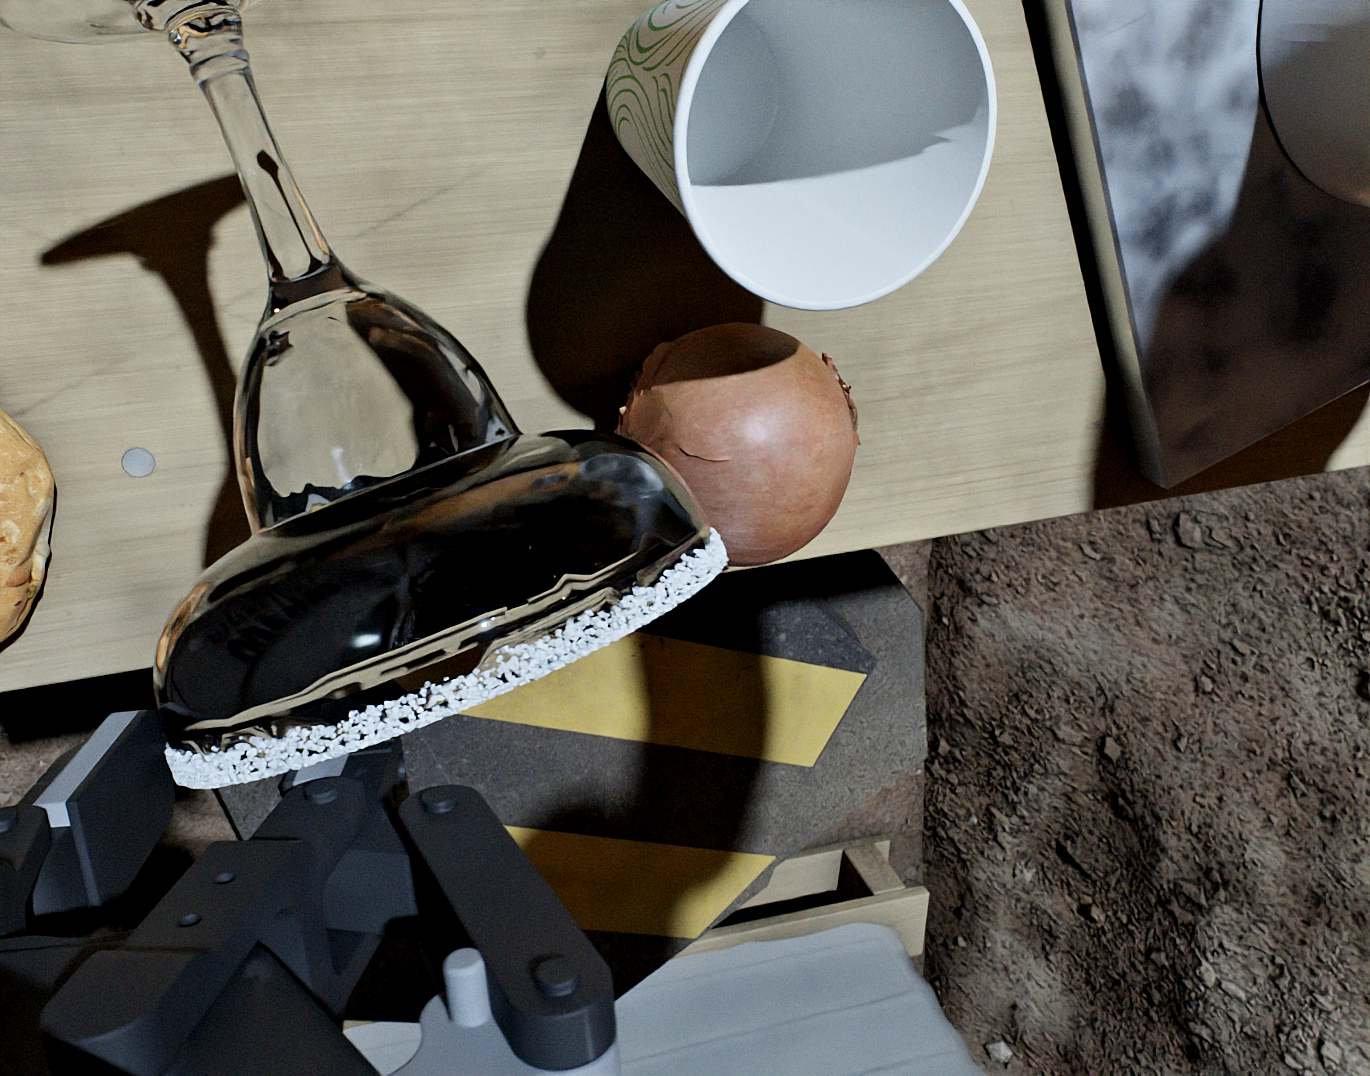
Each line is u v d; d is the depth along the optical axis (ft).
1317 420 1.683
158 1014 0.434
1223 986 4.661
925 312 1.440
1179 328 1.486
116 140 1.126
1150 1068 5.107
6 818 0.610
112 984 0.445
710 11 0.956
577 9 1.198
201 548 1.297
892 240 1.052
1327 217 1.487
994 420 1.528
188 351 1.216
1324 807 4.200
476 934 0.500
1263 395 1.565
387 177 1.207
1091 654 4.570
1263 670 4.219
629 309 1.333
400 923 0.606
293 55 1.141
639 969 3.932
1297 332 1.542
